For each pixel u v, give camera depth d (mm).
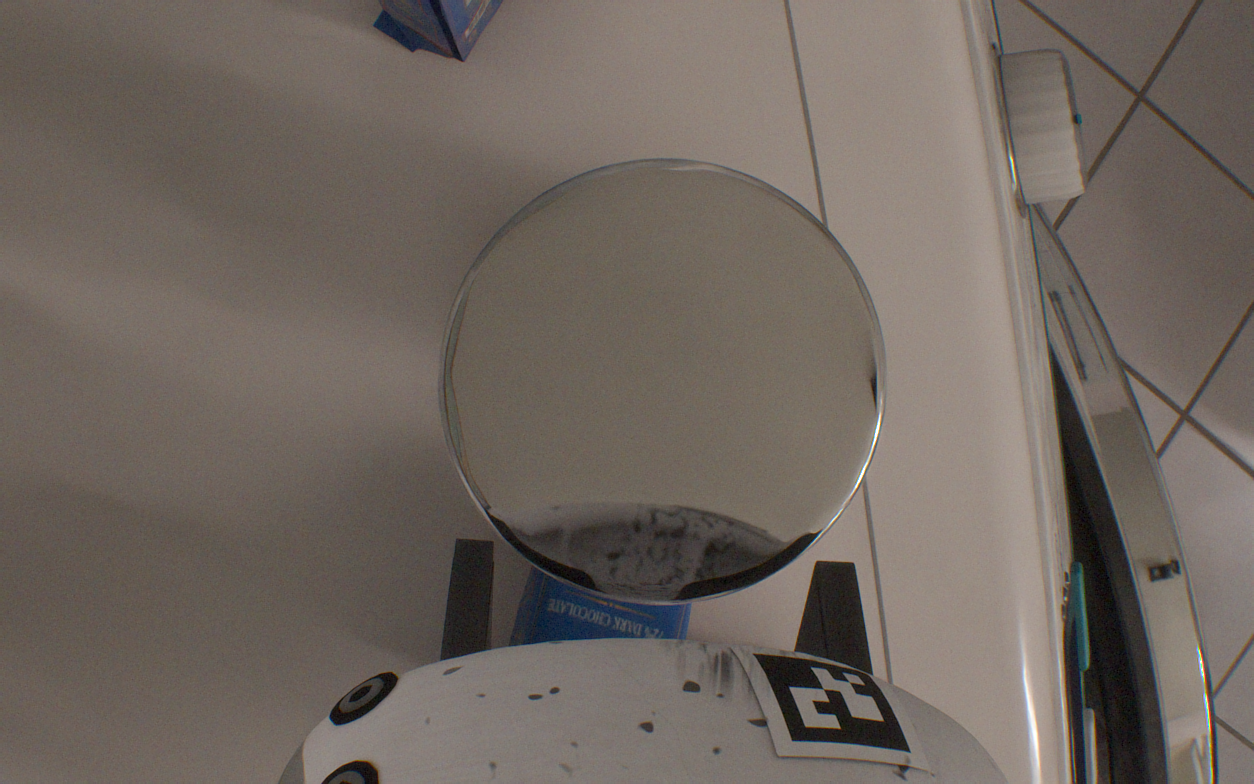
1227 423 1199
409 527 320
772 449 159
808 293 158
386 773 116
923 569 326
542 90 312
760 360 158
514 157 313
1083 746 419
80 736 323
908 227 318
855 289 158
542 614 290
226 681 322
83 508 317
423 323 316
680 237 157
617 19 311
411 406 318
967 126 319
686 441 159
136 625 320
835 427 159
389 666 323
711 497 160
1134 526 487
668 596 161
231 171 311
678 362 158
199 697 323
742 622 325
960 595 327
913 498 324
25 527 317
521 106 312
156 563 319
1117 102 1166
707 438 159
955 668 329
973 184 319
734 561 161
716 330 158
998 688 330
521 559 322
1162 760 499
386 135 311
